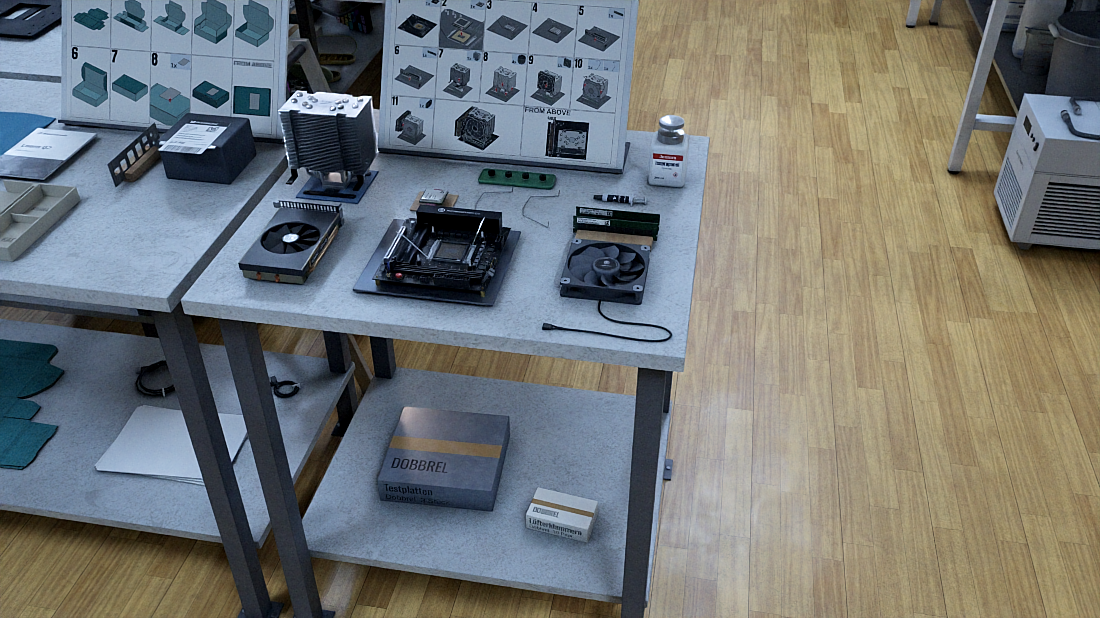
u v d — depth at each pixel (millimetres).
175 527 1907
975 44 4359
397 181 1689
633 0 1653
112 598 2013
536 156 1716
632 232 1528
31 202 1617
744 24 4550
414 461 1966
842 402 2486
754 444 2367
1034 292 2865
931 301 2829
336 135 1579
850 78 4068
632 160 1749
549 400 2198
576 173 1712
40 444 2079
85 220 1588
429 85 1728
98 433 2114
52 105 1928
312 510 1941
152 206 1623
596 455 2062
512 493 1977
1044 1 3539
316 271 1473
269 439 1625
